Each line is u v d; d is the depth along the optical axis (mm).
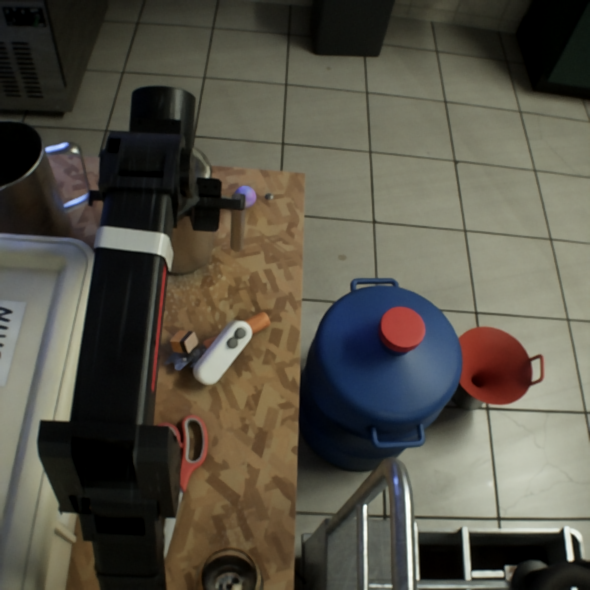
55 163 1039
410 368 1230
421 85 2293
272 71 2253
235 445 829
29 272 682
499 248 1942
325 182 2008
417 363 1236
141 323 427
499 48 2466
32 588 517
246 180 1055
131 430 390
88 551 742
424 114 2214
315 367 1278
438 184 2051
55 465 393
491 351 1595
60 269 687
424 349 1253
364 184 2019
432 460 1582
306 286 1807
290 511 792
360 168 2052
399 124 2175
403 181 2042
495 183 2080
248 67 2253
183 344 860
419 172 2069
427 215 1980
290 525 783
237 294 944
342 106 2193
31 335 645
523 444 1625
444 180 2062
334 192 1990
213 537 767
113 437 387
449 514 1515
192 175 531
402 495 605
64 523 685
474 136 2184
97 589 721
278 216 1024
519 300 1852
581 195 2096
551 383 1722
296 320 931
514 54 2458
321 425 1396
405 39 2427
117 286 438
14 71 1855
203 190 685
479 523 1510
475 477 1568
